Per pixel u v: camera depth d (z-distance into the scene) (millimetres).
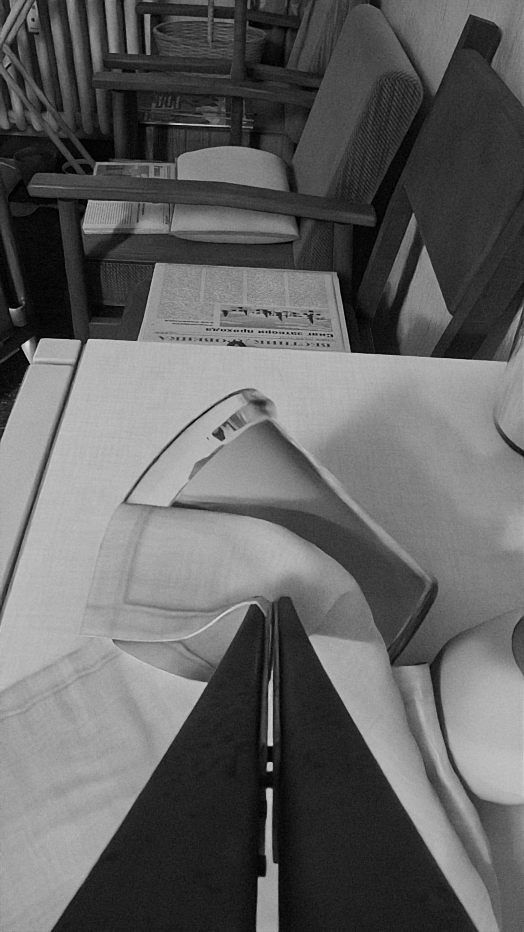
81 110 2085
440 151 712
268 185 1135
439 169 707
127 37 1920
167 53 1630
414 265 1059
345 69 1071
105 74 1286
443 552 271
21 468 288
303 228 1108
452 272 632
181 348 354
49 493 278
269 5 1769
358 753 90
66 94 2041
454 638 195
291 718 100
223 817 76
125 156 1402
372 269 942
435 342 929
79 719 212
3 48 1802
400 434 318
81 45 1937
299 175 1249
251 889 69
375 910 62
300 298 919
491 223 564
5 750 204
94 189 936
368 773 85
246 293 919
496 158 572
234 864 69
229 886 66
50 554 257
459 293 613
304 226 1104
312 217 969
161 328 849
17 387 1459
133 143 1512
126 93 1316
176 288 916
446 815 167
